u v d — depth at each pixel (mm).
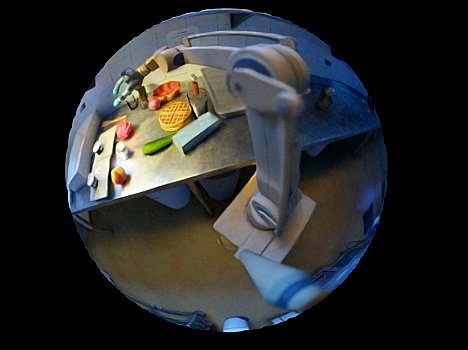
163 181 593
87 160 609
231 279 1234
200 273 1267
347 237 1277
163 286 1158
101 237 1345
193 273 1265
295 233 560
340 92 1175
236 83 159
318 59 887
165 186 606
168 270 1266
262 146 272
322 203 1534
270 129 224
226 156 634
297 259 1278
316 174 1701
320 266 1181
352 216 1397
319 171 1717
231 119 725
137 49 516
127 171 620
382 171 1622
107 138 693
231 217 606
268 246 545
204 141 671
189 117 710
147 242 1401
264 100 146
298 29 517
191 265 1307
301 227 567
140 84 402
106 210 1544
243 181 1698
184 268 1288
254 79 134
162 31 465
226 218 605
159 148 640
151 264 1282
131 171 619
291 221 585
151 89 908
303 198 623
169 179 596
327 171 1712
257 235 560
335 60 801
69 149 705
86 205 531
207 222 1513
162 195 1070
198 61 296
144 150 609
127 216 1527
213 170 610
